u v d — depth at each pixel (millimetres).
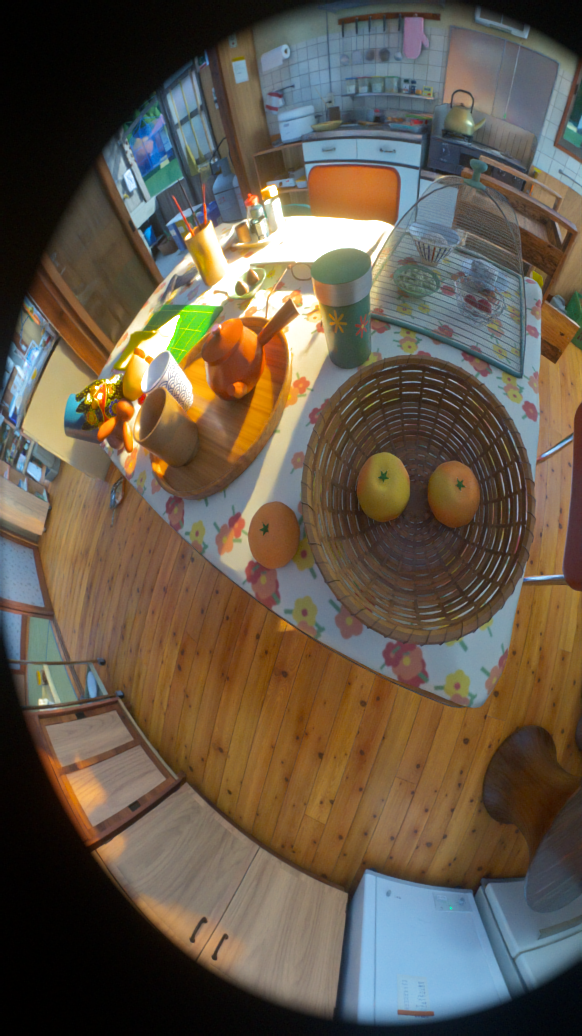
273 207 413
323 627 244
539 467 1099
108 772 316
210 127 816
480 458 276
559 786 468
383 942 297
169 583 880
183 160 1041
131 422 309
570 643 878
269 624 875
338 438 256
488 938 315
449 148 737
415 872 604
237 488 281
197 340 354
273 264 407
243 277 386
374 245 440
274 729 765
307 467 210
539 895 265
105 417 237
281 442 299
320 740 768
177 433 233
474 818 681
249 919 261
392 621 195
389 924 366
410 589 258
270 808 663
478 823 672
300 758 741
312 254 392
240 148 885
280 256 393
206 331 362
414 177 936
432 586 245
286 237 415
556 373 1294
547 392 1239
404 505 246
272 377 319
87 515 924
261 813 650
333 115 808
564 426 1181
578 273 1212
